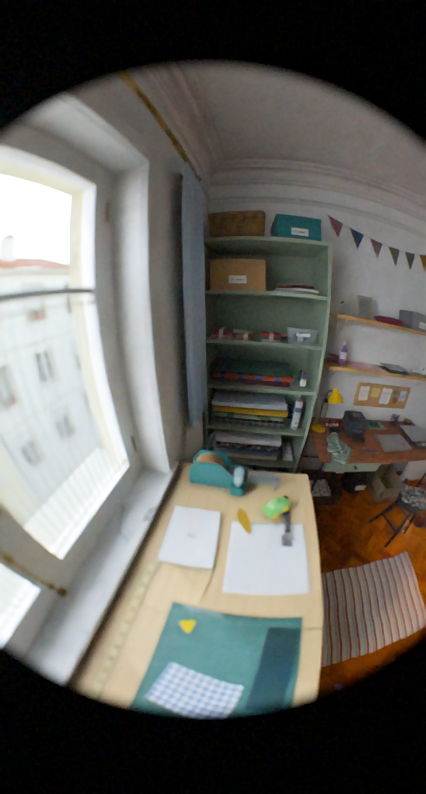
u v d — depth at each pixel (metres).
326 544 1.176
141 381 0.729
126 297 0.610
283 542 0.598
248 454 1.663
